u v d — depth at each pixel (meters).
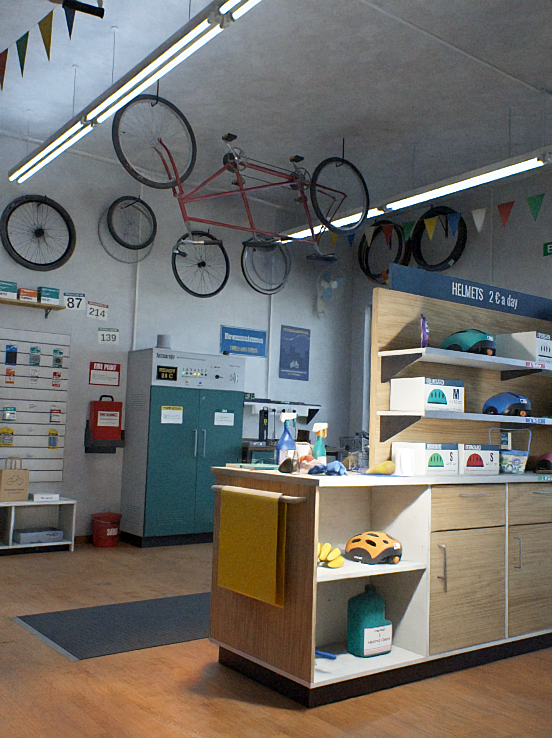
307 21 4.405
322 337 8.388
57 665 3.254
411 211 8.045
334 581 3.364
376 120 5.748
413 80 5.088
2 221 6.177
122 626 3.894
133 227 7.014
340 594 3.382
